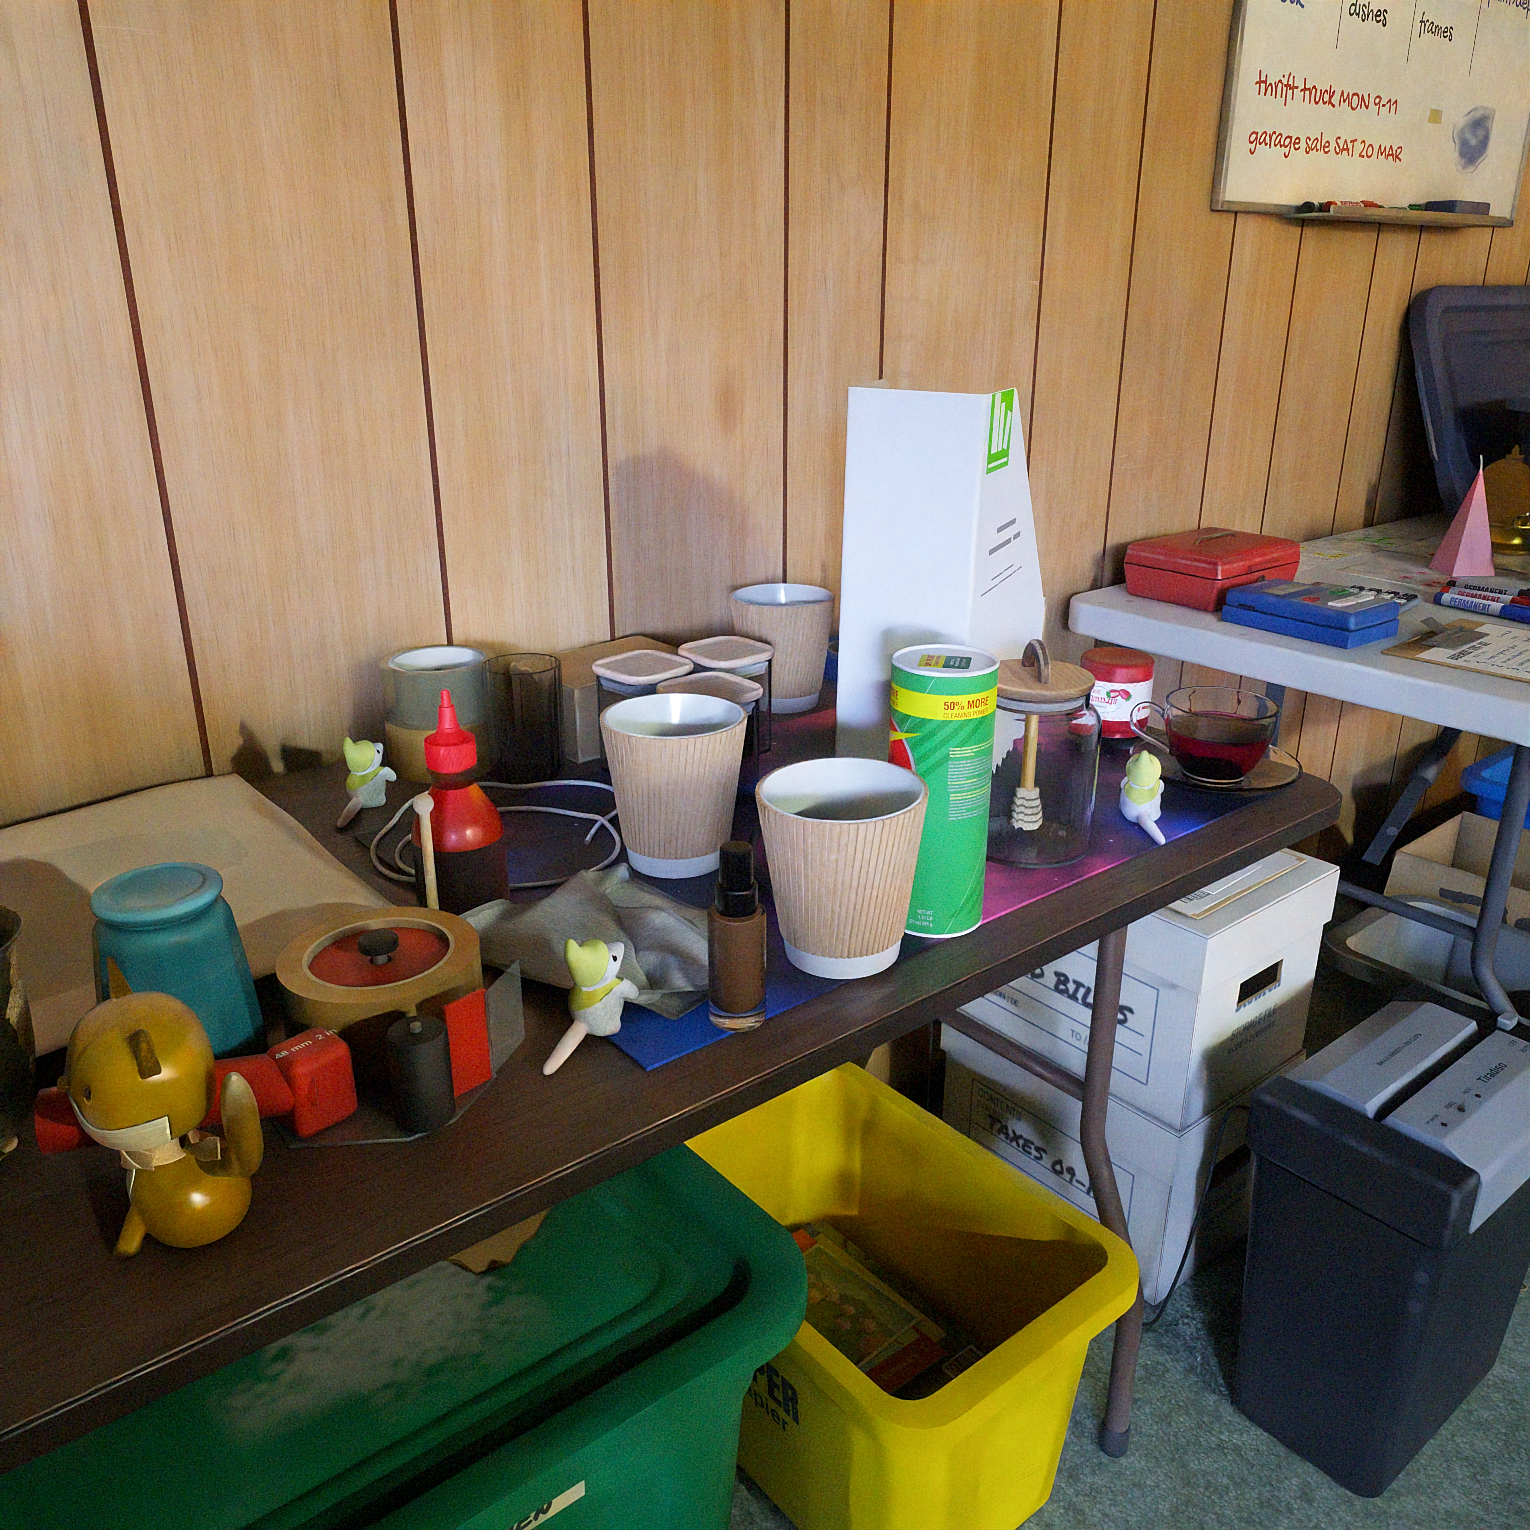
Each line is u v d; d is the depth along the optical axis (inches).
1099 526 69.69
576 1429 33.70
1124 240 64.53
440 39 40.92
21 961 30.34
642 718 36.99
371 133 40.38
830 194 52.26
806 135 50.73
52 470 37.36
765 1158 56.26
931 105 54.31
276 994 29.72
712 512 52.90
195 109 37.14
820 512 56.65
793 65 49.47
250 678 42.70
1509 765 91.45
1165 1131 56.56
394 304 42.31
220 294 38.90
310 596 43.22
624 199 46.51
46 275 35.94
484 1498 31.79
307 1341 37.04
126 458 38.51
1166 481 72.47
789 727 47.71
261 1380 35.78
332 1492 32.48
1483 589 67.45
